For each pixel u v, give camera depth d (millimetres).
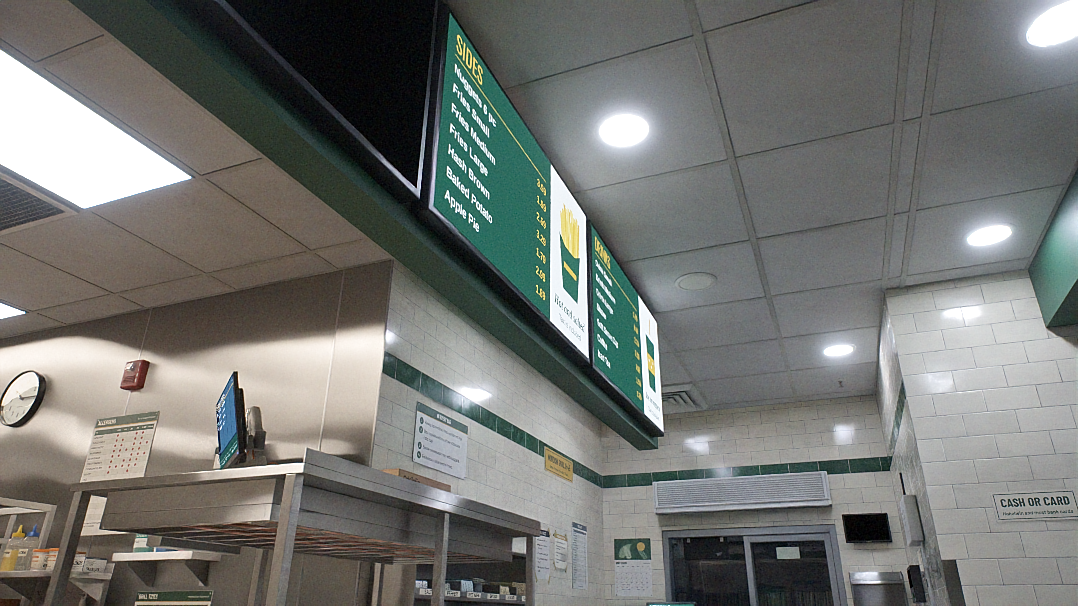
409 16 1574
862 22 1880
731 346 4106
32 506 3195
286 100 1210
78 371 3677
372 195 1416
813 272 3228
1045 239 2896
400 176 1433
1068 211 2610
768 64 2024
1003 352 3092
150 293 3488
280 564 1291
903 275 3243
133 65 2045
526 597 2285
